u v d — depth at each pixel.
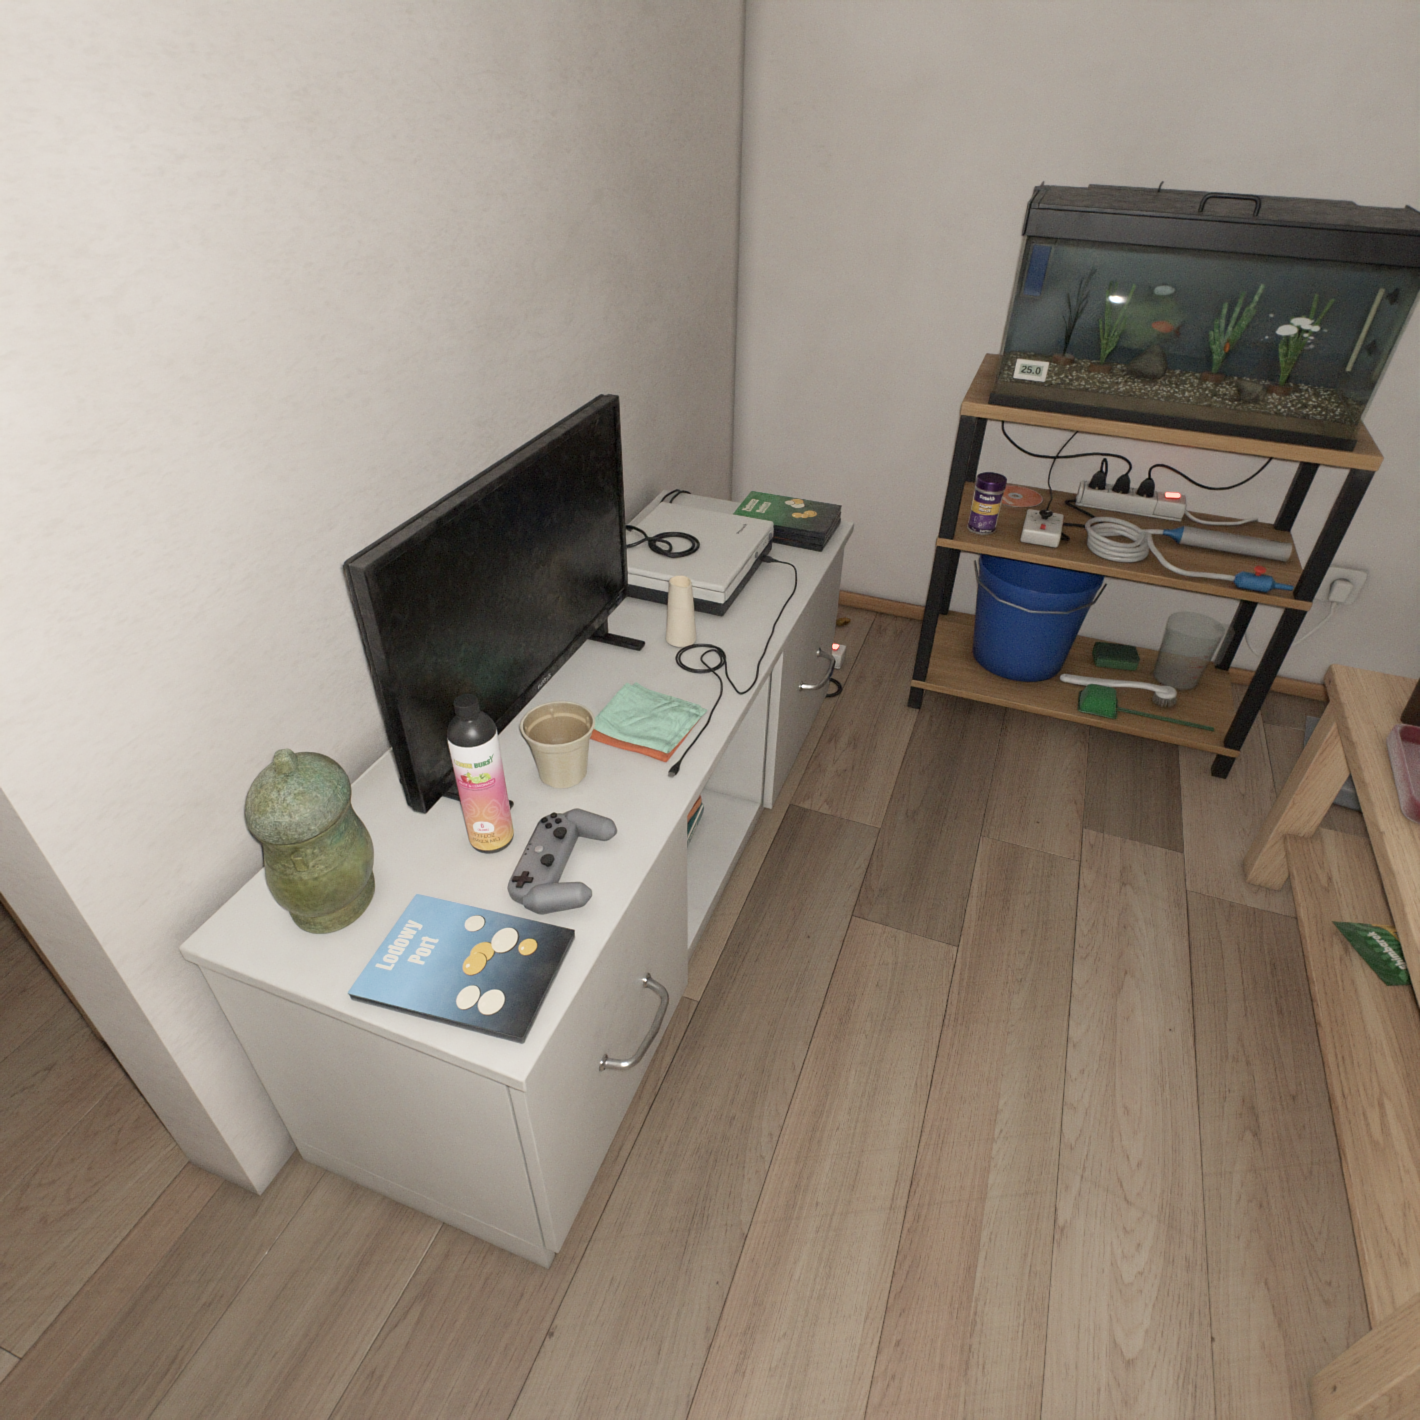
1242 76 1.592
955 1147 1.276
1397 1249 1.048
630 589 1.527
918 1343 1.083
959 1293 1.127
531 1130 0.917
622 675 1.359
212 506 0.885
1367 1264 1.035
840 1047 1.399
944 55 1.725
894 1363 1.067
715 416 2.168
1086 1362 1.071
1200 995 1.488
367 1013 0.886
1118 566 1.758
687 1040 1.403
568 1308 1.106
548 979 0.907
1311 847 1.571
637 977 1.145
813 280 2.042
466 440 1.251
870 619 2.427
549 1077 0.928
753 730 1.623
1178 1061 1.390
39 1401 1.022
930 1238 1.178
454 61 1.059
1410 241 1.325
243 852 1.031
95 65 0.693
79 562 0.772
